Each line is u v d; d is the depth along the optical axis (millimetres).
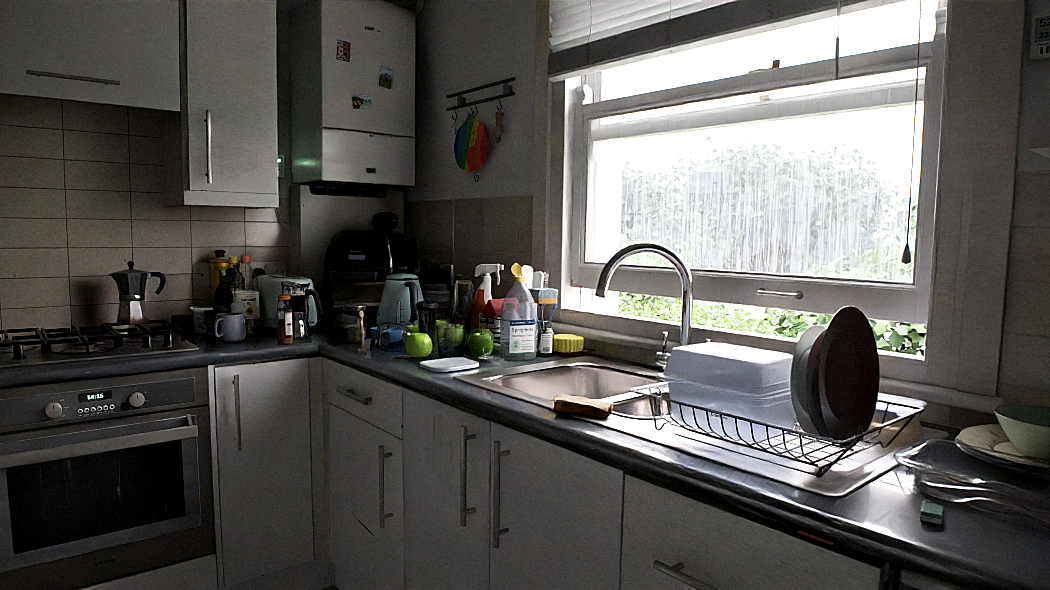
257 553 2108
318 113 2440
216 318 2124
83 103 2186
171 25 2061
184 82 2123
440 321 2237
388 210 2836
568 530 1298
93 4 1918
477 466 1528
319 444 2218
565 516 1303
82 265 2228
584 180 2130
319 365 2194
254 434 2072
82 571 1783
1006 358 1220
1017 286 1200
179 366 1896
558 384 1835
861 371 1159
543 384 1799
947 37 1266
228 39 2176
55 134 2143
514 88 2305
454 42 2571
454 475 1606
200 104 2140
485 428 1496
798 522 903
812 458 1114
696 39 1673
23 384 1657
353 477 2057
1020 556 756
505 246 2379
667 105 1866
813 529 887
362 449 1995
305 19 2495
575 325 2129
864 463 1089
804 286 1571
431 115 2725
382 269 2424
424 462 1714
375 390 1906
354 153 2506
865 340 1156
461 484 1514
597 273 2096
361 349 2001
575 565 1288
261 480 2098
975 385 1252
